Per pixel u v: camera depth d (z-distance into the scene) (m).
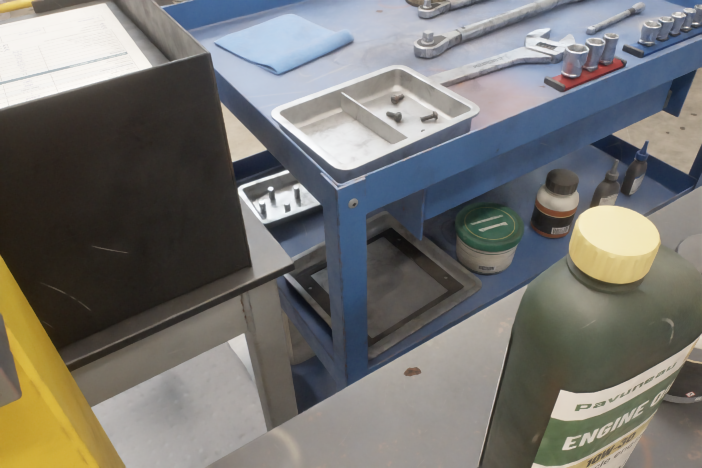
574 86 0.830
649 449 0.414
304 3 1.104
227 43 0.963
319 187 0.634
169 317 0.545
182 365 1.181
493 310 0.514
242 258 0.577
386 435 0.428
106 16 0.632
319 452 0.420
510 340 0.302
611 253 0.234
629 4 1.055
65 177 0.432
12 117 0.389
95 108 0.415
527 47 0.902
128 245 0.495
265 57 0.912
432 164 0.652
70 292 0.490
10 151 0.400
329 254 0.676
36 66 0.544
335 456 0.417
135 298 0.531
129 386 0.587
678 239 0.576
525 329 0.277
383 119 0.725
